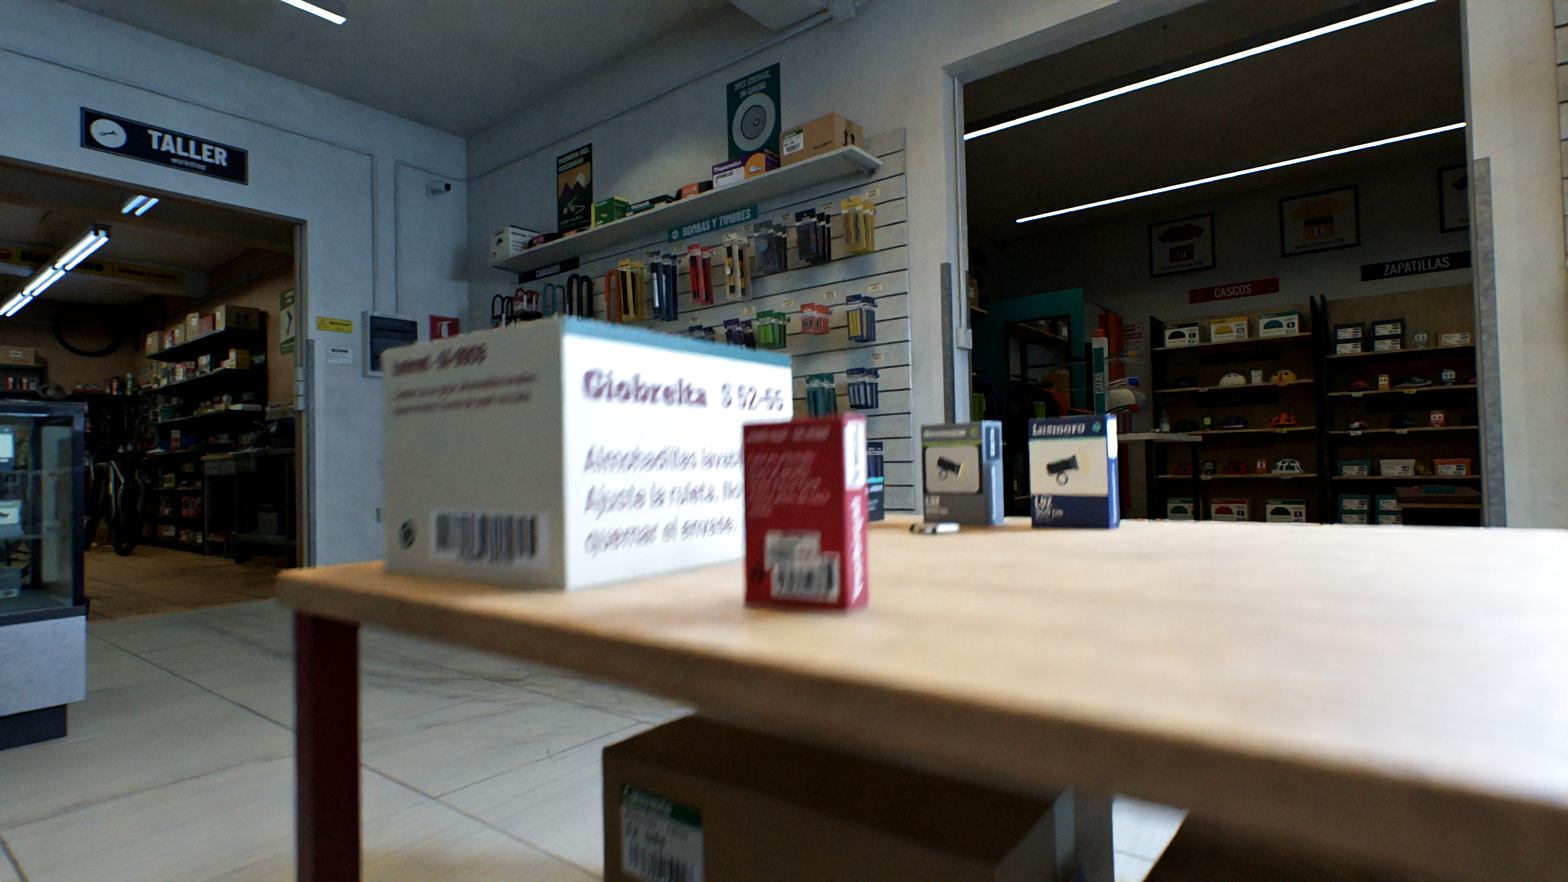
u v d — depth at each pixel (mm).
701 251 3849
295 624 675
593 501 554
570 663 422
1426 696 262
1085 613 414
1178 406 7139
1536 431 2070
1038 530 893
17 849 1489
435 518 624
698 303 3955
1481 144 2140
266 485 7429
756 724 847
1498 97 2119
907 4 3243
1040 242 7948
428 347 631
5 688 2017
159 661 2994
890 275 3266
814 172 3346
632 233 4155
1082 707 259
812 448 443
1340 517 6110
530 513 555
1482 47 2140
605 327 569
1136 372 7376
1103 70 4620
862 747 771
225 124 4238
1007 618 406
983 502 955
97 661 3019
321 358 4582
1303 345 6552
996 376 6953
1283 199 6640
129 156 3904
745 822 673
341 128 4715
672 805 727
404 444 651
